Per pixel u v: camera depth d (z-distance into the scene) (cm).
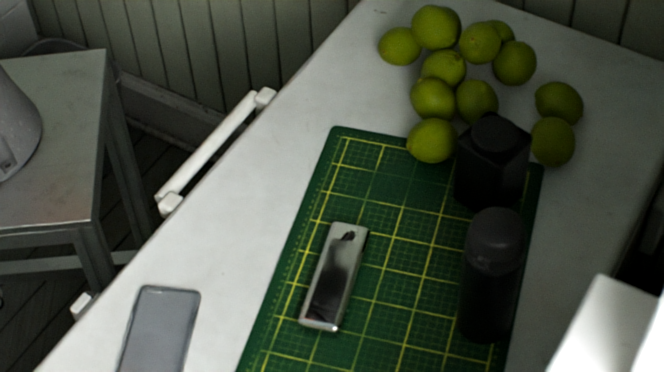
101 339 115.6
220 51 219.5
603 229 123.6
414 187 128.9
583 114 137.0
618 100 138.6
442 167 131.0
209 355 113.7
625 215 124.9
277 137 136.1
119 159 186.6
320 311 113.8
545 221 124.8
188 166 134.5
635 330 79.2
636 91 139.7
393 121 137.3
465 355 112.1
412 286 118.7
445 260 121.0
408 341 113.6
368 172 130.8
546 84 133.8
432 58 136.8
